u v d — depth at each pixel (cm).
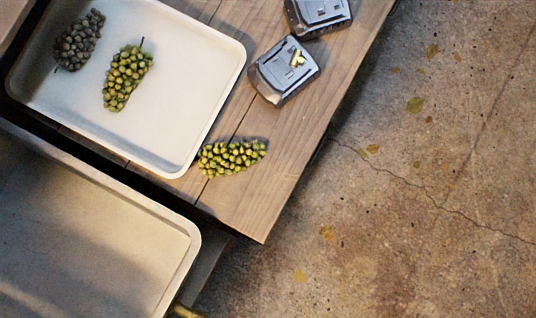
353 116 216.2
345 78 135.8
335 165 213.9
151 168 129.0
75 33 130.7
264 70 128.0
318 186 213.0
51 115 130.4
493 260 209.9
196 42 136.3
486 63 218.9
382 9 137.9
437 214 211.9
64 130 134.1
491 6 221.6
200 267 151.7
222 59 135.8
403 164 214.1
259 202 132.2
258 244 210.3
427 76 218.2
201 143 129.7
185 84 135.1
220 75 135.4
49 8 133.5
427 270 209.4
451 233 211.0
